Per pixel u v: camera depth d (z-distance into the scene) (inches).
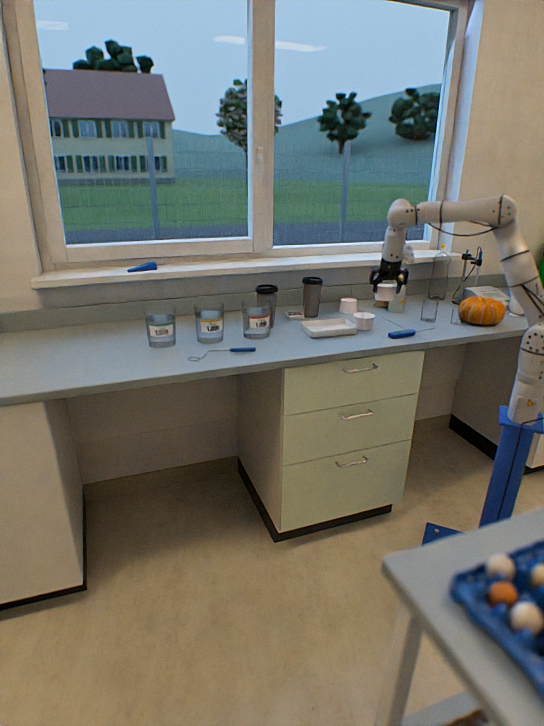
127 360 63.40
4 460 56.27
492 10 81.55
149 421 87.44
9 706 54.61
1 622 65.25
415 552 34.31
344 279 91.85
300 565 76.41
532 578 30.20
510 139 92.99
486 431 105.62
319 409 70.04
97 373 59.34
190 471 95.98
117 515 86.71
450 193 95.72
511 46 85.45
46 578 64.61
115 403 83.78
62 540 63.23
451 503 90.97
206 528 84.04
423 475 99.33
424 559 33.68
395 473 81.07
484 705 24.83
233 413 93.14
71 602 68.85
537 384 58.32
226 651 62.28
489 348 101.69
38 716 53.72
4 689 56.48
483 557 33.84
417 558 33.77
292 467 72.45
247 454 90.57
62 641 62.93
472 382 107.95
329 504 78.30
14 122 64.06
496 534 36.01
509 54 85.92
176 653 61.85
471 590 29.69
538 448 93.23
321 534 83.02
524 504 90.66
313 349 68.06
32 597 68.11
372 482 79.90
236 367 62.05
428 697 56.67
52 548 63.15
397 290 70.27
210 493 93.13
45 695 56.06
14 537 60.55
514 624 27.03
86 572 73.57
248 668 60.11
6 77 61.77
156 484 94.32
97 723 53.31
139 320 79.73
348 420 72.82
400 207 60.04
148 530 83.28
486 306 77.80
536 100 91.68
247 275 84.65
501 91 88.27
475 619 28.35
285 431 69.38
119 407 84.33
